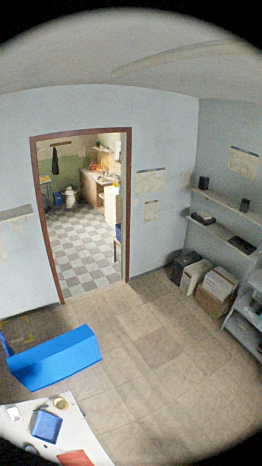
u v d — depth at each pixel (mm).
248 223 2211
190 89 1672
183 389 1751
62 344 1731
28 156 1717
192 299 2886
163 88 1827
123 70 1012
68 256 3723
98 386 1807
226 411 1418
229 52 439
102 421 1446
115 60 876
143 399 1680
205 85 1344
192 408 1534
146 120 2097
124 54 765
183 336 2363
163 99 2037
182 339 2326
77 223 4763
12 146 1586
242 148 1970
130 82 1589
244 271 2413
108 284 3155
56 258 3665
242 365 1888
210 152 2423
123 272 3148
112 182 4430
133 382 1861
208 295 2573
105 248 3949
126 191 2431
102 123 1901
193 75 1085
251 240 2223
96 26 412
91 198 5304
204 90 1584
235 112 1844
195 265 2893
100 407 1589
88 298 2908
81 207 5511
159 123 2186
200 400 1604
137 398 1692
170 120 2226
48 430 840
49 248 2292
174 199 2872
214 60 675
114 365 2044
